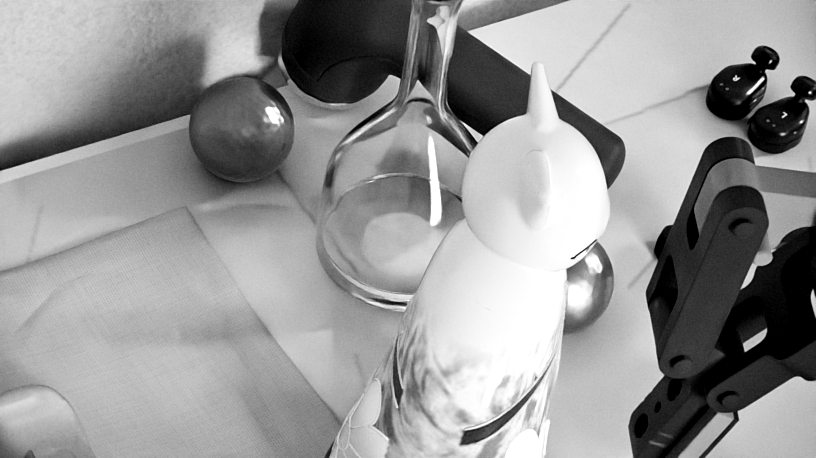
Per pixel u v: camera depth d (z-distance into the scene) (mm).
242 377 866
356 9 919
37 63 917
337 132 957
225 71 976
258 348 876
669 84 995
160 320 881
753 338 904
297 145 950
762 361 559
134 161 935
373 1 919
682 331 550
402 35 918
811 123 988
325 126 958
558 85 988
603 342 895
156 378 862
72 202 917
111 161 934
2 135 938
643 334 900
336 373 873
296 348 879
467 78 919
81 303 882
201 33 951
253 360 872
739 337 578
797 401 885
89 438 841
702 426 578
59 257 896
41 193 919
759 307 574
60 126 951
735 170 530
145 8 924
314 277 903
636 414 597
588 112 979
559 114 922
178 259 901
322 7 924
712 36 1018
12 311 876
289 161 943
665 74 999
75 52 923
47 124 946
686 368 557
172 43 947
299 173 939
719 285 539
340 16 920
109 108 957
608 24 1017
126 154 937
